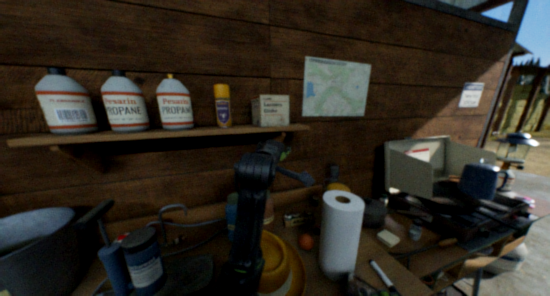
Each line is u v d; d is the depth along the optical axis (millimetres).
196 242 659
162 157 670
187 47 605
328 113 873
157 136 500
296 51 738
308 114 836
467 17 1026
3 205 551
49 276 419
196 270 517
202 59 630
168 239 676
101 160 596
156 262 446
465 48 1094
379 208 802
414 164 834
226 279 292
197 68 632
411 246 691
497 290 1201
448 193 919
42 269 404
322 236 509
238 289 274
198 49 618
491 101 1358
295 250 595
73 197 608
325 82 821
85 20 506
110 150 608
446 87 1134
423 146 1091
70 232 468
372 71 899
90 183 614
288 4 680
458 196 884
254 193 277
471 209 731
